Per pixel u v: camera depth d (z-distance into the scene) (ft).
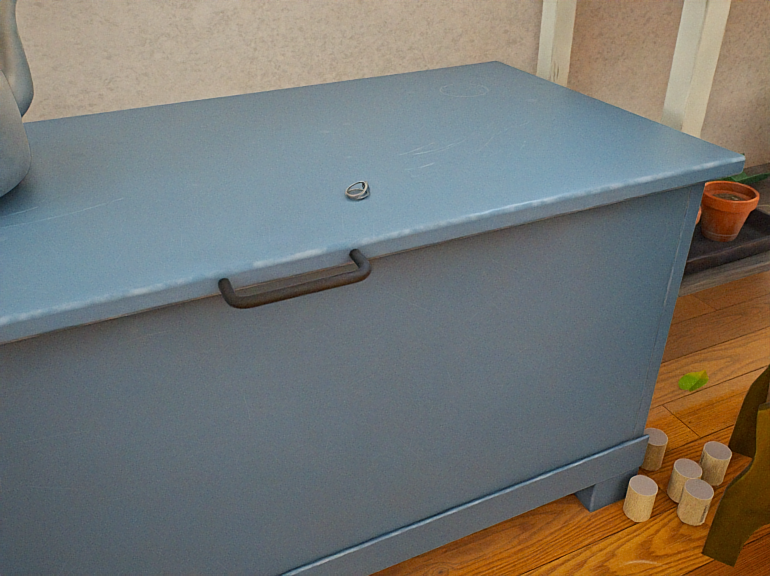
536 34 3.422
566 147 2.174
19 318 1.389
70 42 2.595
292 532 2.199
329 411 2.006
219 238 1.666
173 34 2.731
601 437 2.683
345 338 1.896
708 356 3.849
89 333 1.571
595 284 2.223
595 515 2.908
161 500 1.905
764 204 3.910
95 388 1.647
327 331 1.857
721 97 4.176
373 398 2.055
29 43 2.542
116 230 1.717
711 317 4.186
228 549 2.113
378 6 3.020
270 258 1.574
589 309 2.272
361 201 1.841
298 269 1.606
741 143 4.457
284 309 1.763
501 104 2.603
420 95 2.736
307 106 2.635
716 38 2.476
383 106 2.613
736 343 3.950
